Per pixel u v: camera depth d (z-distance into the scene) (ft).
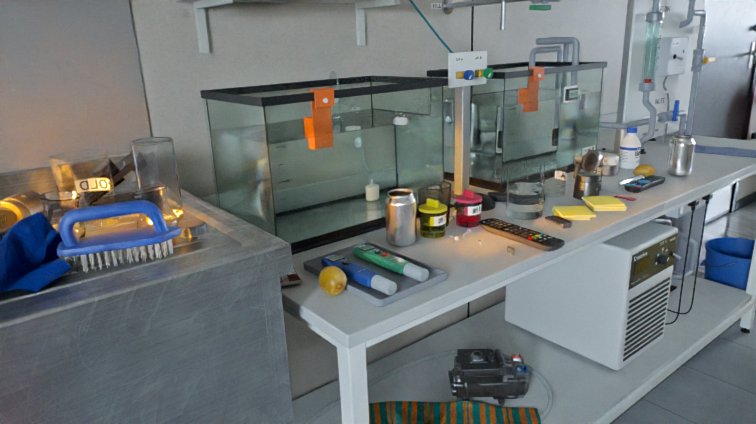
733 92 10.742
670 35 6.530
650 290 5.595
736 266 7.586
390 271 3.447
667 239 5.602
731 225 11.234
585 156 4.731
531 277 6.155
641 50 6.198
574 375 5.610
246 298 2.638
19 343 2.055
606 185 5.193
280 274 2.705
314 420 5.102
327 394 5.470
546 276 5.989
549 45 6.889
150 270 2.501
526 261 3.556
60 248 2.461
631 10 6.032
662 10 6.292
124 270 2.500
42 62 3.614
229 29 4.354
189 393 2.559
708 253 7.951
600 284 5.485
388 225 3.844
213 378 2.621
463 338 6.380
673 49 6.311
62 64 3.686
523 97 5.195
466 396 5.168
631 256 5.194
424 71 5.706
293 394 5.556
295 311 3.139
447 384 5.549
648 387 5.558
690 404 5.968
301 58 4.799
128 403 2.388
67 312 2.135
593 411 5.070
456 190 5.044
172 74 4.160
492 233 4.062
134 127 4.051
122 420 2.387
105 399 2.321
